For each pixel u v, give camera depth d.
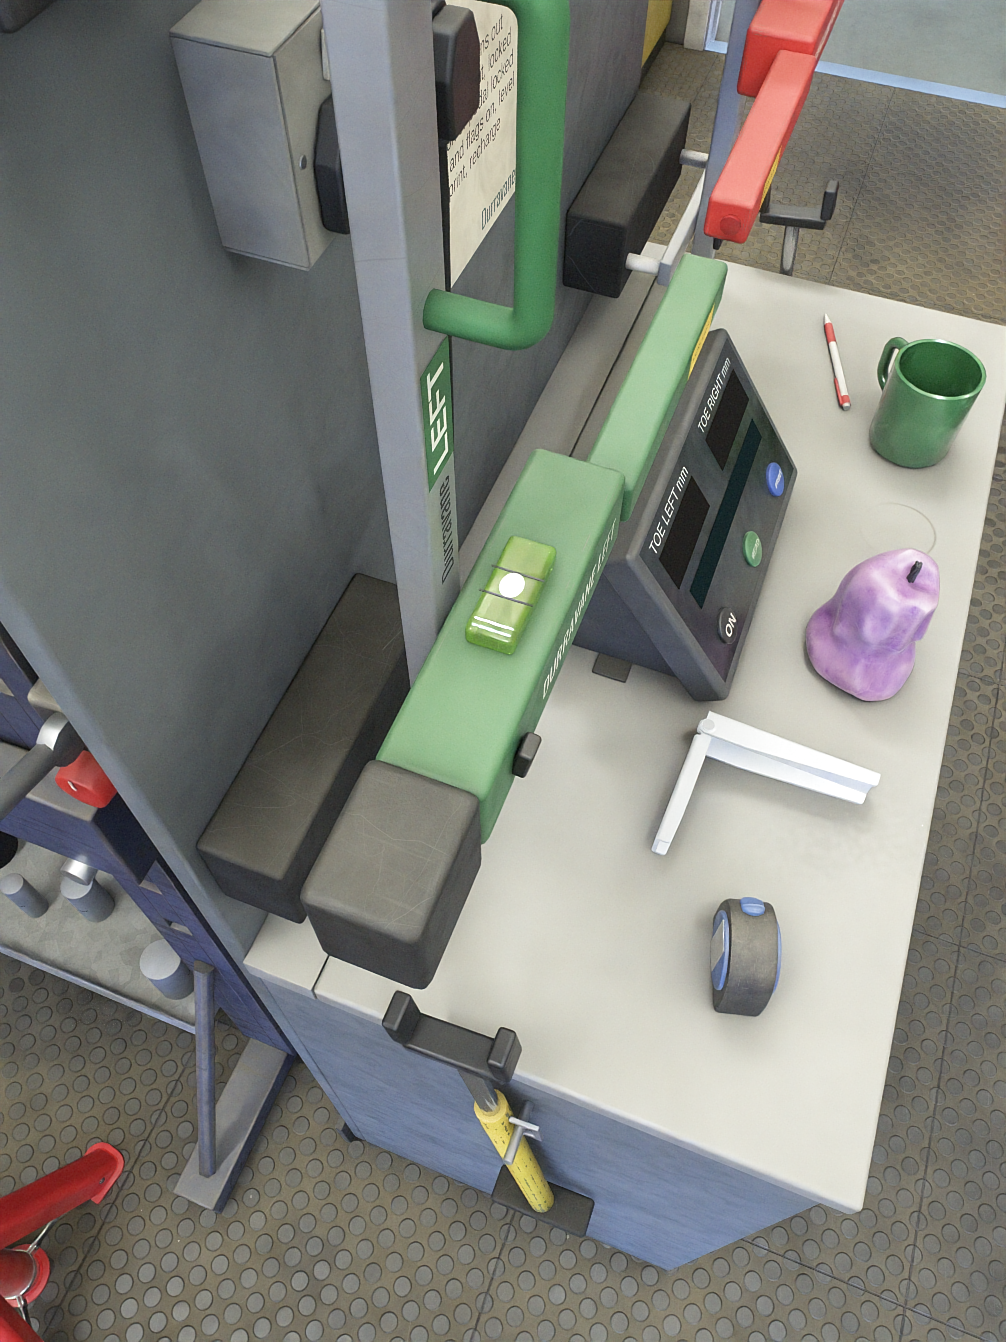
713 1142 0.685
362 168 0.309
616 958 0.750
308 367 0.561
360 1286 1.335
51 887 1.451
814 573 0.941
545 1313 1.319
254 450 0.533
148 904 1.005
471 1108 0.912
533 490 0.524
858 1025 0.726
